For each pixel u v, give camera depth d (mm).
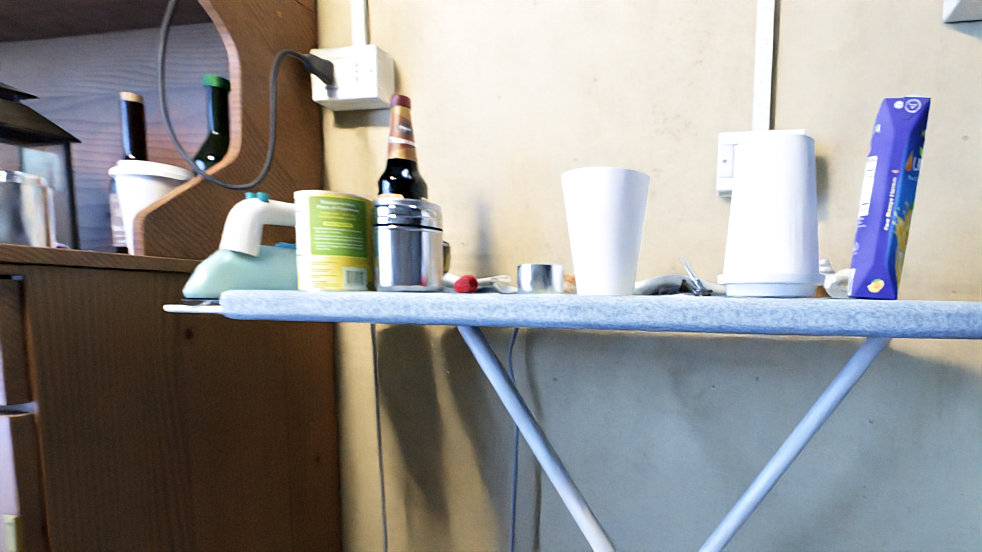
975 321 399
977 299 743
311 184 891
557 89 827
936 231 745
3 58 1012
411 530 955
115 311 603
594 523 610
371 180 904
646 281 587
